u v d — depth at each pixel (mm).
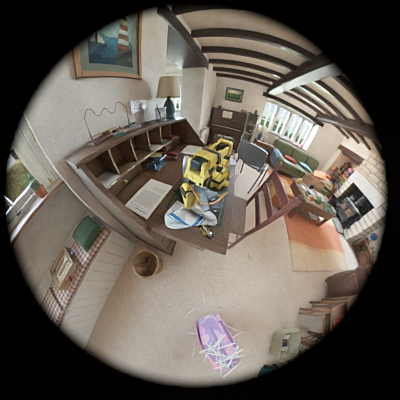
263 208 1412
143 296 581
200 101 1514
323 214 938
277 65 530
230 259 904
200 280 754
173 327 421
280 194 456
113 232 563
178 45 417
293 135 2165
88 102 204
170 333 375
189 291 675
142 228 335
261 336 298
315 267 670
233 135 2629
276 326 333
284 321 344
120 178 421
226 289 693
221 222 378
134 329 334
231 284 725
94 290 354
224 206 434
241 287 697
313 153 1960
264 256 909
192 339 349
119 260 664
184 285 711
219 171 409
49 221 273
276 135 2268
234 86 1763
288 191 1141
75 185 301
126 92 353
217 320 410
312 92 587
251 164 1313
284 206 387
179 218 320
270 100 1784
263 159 1110
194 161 223
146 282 679
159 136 656
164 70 469
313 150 1904
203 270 822
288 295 542
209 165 236
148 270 756
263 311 489
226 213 410
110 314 363
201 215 360
